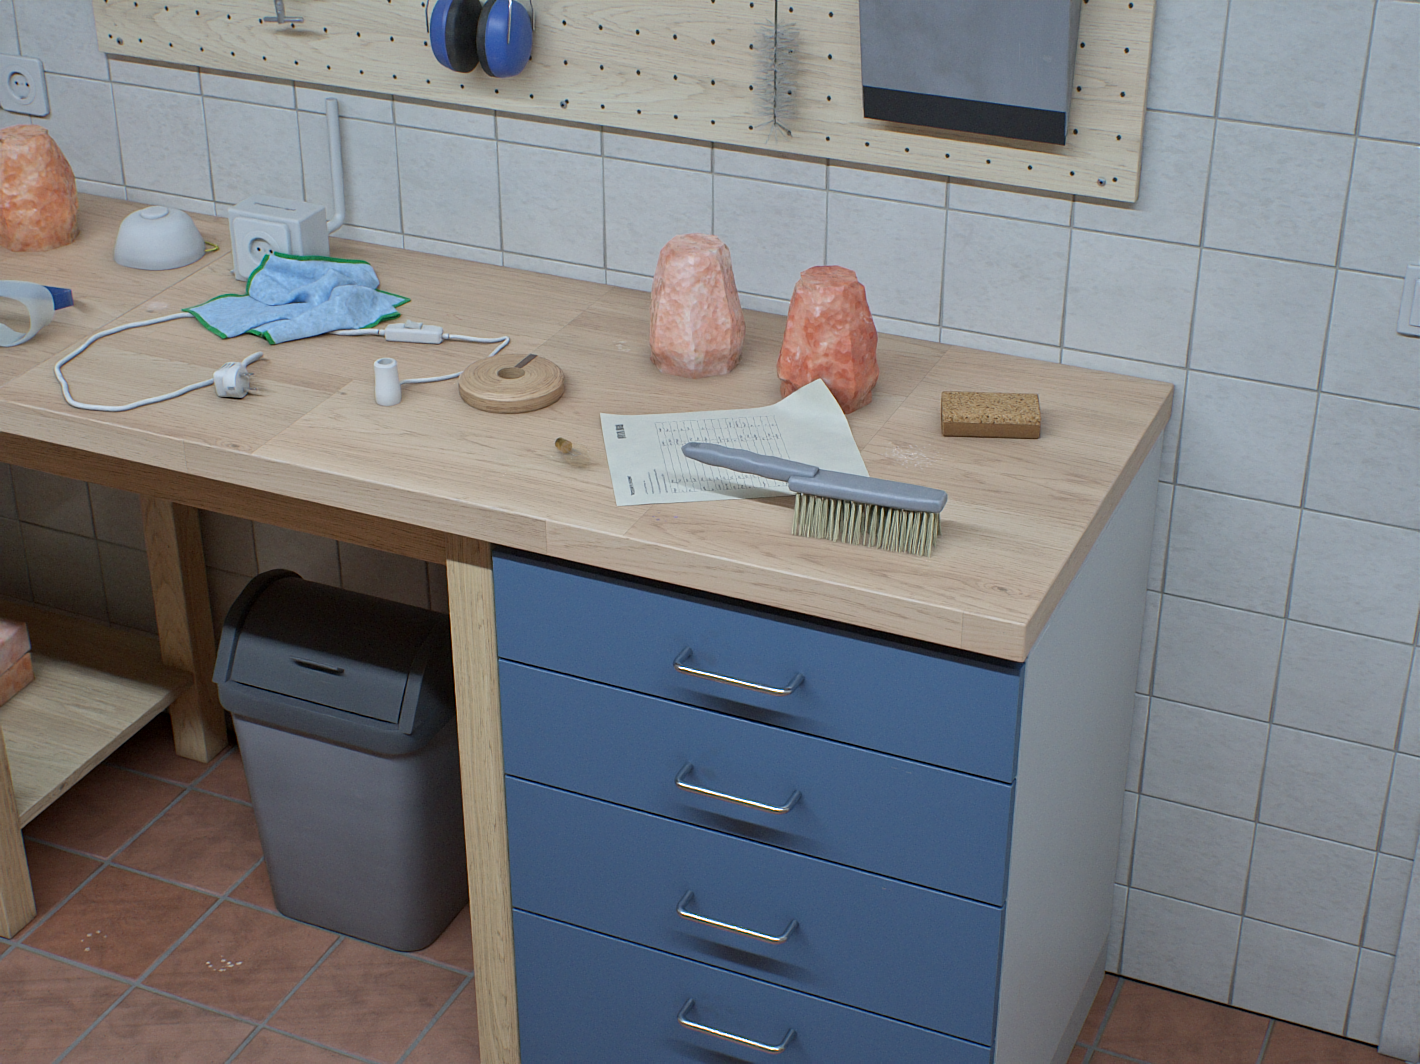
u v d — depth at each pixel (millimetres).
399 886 3016
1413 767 2706
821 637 2260
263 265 2823
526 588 2395
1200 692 2783
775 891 2442
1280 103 2409
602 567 2312
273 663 2939
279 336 2697
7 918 3093
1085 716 2528
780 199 2716
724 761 2388
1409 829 2747
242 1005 2989
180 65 3005
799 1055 2540
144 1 2957
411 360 2664
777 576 2223
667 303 2586
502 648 2448
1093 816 2706
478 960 2724
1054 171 2530
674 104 2695
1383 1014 2886
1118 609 2586
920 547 2243
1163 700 2812
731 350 2613
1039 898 2490
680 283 2576
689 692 2365
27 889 3122
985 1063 2427
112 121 3098
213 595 3440
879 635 2235
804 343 2503
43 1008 2986
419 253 2967
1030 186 2551
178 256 2919
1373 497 2569
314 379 2618
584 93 2740
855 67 2575
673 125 2709
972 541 2271
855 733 2297
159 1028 2949
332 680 2906
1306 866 2833
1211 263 2523
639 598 2336
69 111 3123
